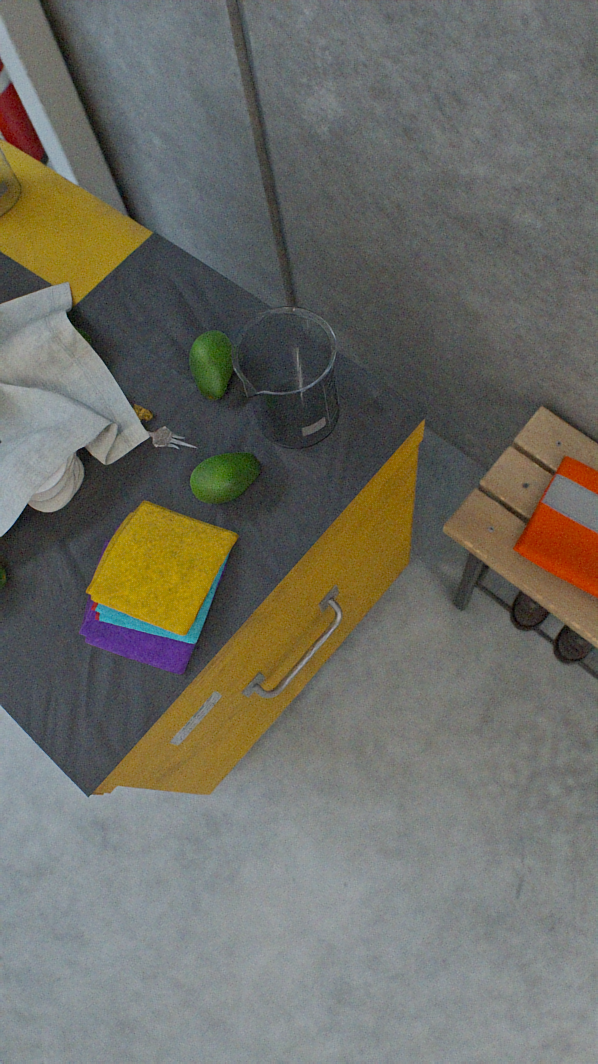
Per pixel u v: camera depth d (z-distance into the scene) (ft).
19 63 5.072
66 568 3.154
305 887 5.260
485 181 3.622
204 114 4.850
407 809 5.389
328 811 5.436
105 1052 4.926
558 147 3.118
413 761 5.505
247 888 5.290
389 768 5.504
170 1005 5.027
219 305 3.533
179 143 5.400
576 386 4.453
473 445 6.051
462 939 5.029
